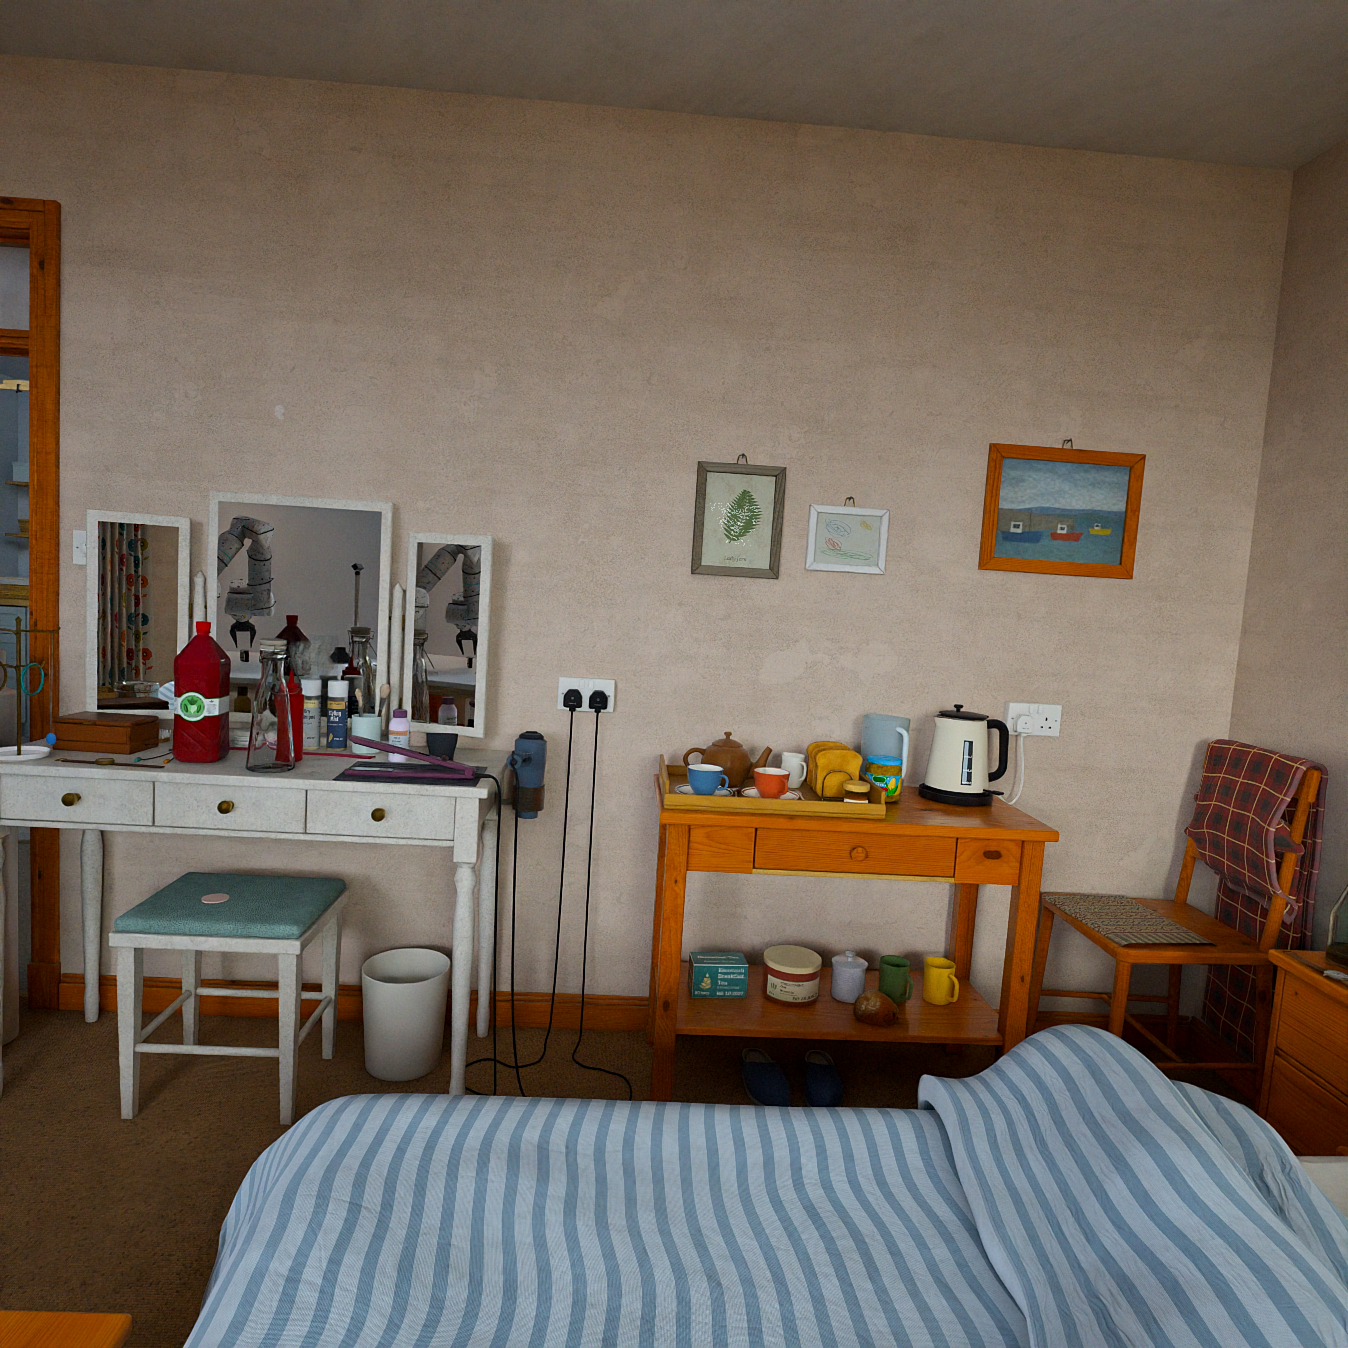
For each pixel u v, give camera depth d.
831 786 2.092
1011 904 2.043
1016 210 2.272
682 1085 2.158
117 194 2.165
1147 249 2.297
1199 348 2.328
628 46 1.954
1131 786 2.430
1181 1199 0.737
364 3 1.859
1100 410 2.330
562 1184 0.888
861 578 2.341
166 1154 1.784
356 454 2.250
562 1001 2.395
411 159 2.191
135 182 2.165
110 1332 0.811
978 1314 0.757
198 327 2.203
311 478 2.250
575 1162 0.927
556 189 2.214
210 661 1.915
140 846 2.315
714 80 2.063
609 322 2.250
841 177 2.244
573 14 1.855
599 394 2.265
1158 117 2.096
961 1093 1.044
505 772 2.344
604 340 2.253
